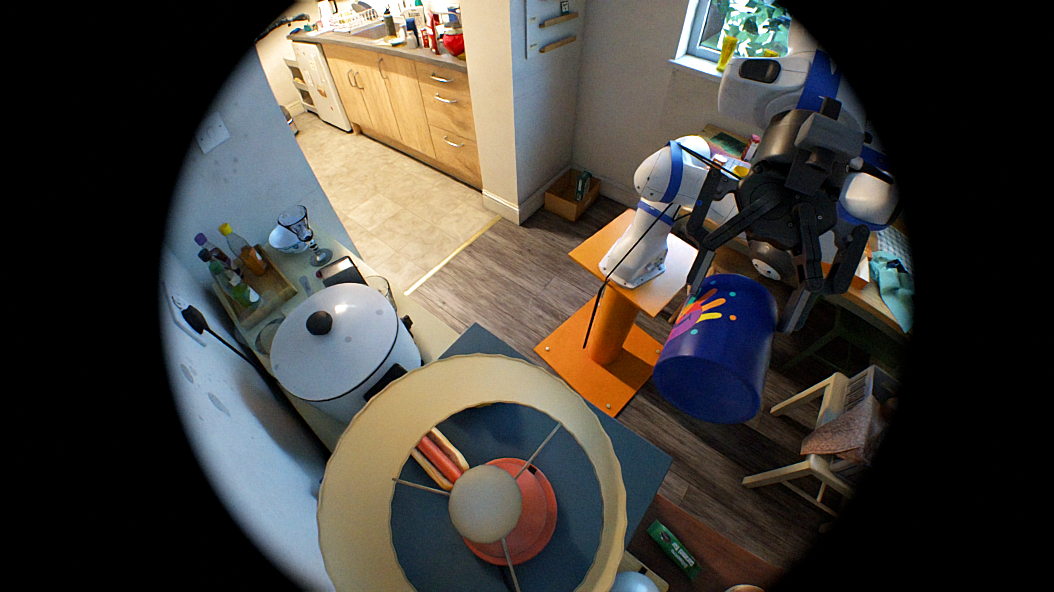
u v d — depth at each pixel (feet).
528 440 1.552
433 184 8.108
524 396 1.006
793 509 4.002
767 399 4.977
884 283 3.184
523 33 4.501
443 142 7.249
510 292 6.183
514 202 6.883
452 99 6.147
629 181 7.234
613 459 0.615
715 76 4.725
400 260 6.632
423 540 1.294
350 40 6.619
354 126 9.427
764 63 0.760
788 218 0.794
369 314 1.836
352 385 1.630
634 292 3.243
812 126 0.558
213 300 2.718
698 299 0.892
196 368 1.340
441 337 2.458
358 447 0.674
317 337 1.702
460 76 5.623
